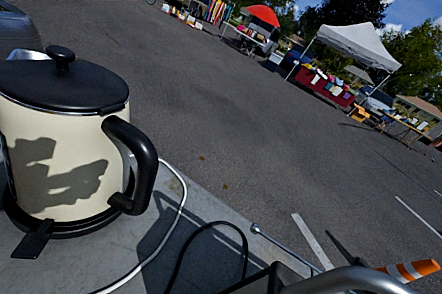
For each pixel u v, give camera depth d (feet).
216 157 5.772
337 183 7.951
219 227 1.235
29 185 0.668
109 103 0.613
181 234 1.094
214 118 7.749
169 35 16.342
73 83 0.586
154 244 0.993
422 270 3.750
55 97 0.521
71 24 8.978
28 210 0.756
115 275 0.831
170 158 4.902
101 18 11.752
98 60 7.353
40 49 1.139
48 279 0.738
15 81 0.502
